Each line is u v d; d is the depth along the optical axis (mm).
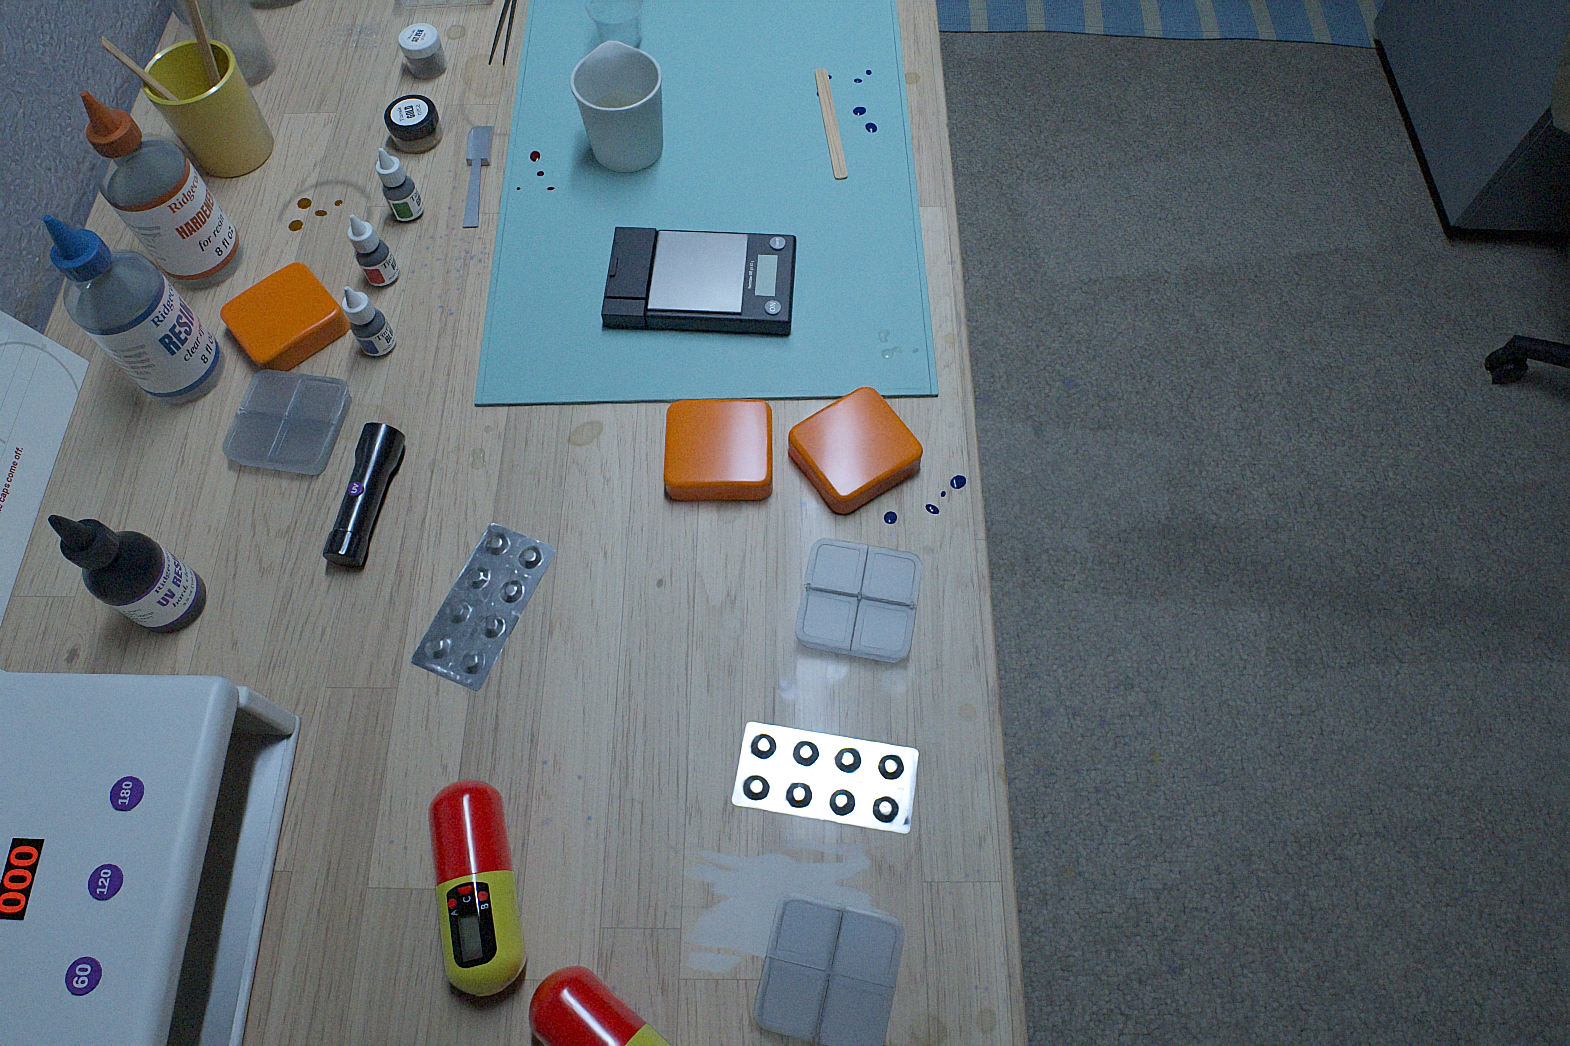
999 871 538
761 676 583
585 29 808
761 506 629
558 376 667
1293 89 1840
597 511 628
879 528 623
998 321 1614
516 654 589
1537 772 1309
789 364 671
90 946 437
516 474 639
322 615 599
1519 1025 1179
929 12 819
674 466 618
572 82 693
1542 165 1505
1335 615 1404
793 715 574
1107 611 1407
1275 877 1256
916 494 633
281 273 680
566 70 788
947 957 520
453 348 679
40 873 450
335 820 549
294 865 538
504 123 767
